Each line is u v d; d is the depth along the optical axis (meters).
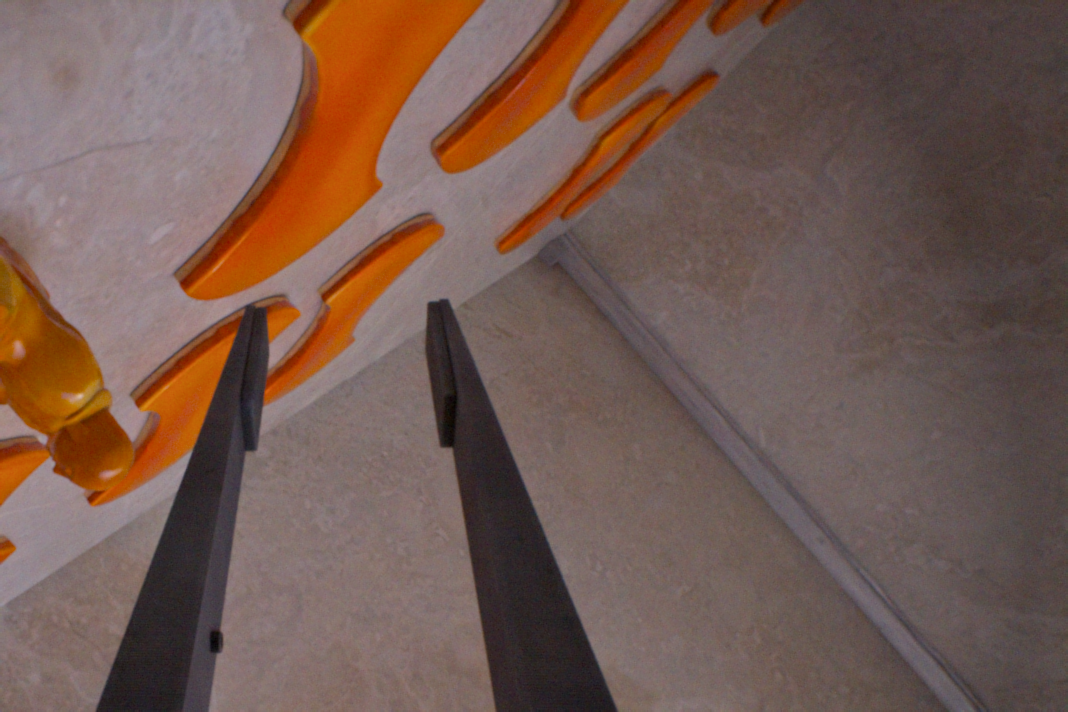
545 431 0.824
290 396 0.639
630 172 0.860
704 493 0.878
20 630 0.563
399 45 0.238
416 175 0.389
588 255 0.925
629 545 0.808
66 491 0.436
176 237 0.271
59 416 0.198
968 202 0.701
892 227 0.742
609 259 0.916
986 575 0.826
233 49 0.205
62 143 0.190
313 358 0.520
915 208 0.725
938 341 0.760
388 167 0.354
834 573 0.901
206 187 0.256
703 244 0.848
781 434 0.887
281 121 0.254
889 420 0.816
